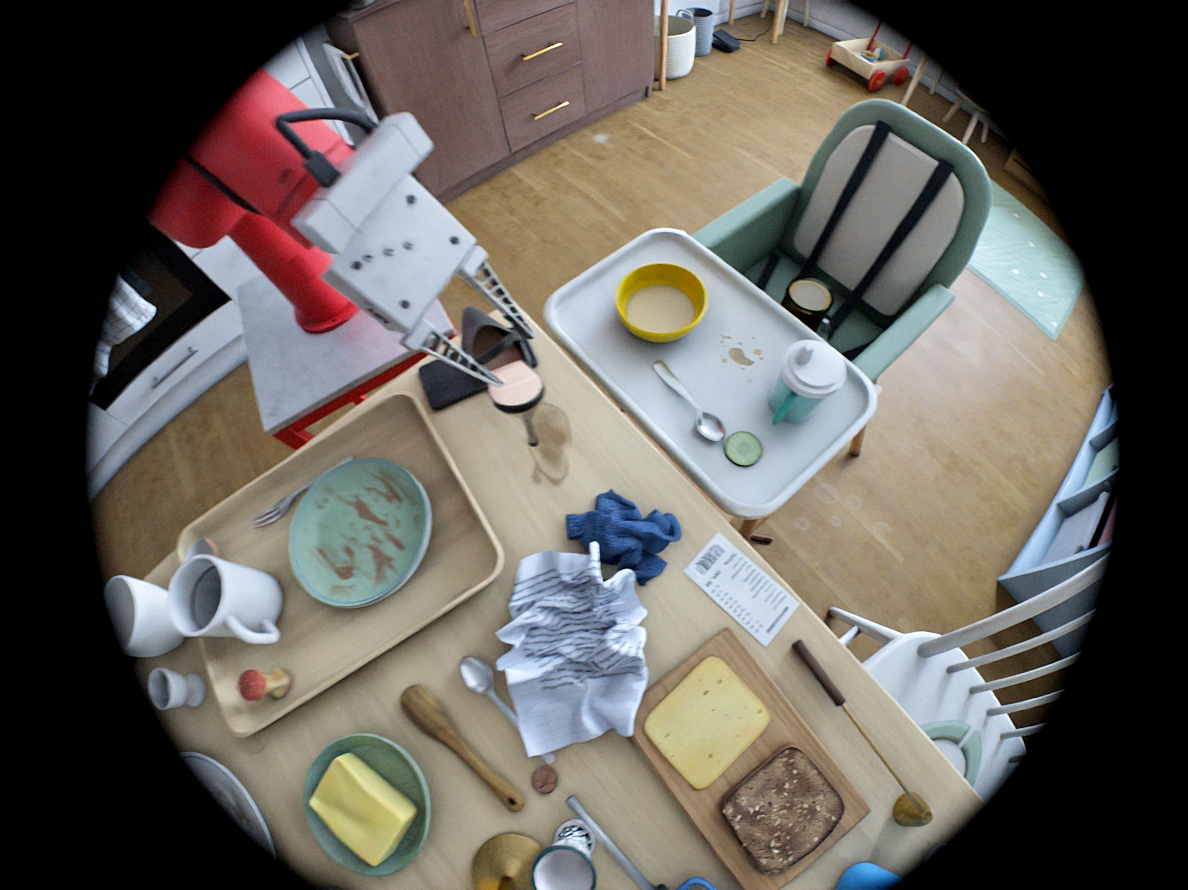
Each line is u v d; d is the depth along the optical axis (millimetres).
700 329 626
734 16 2337
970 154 524
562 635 453
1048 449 1240
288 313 719
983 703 630
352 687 446
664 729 403
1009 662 1030
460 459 537
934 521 1189
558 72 1630
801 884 353
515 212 1745
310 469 539
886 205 654
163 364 1285
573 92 1741
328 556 485
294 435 674
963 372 1358
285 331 704
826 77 2050
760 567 468
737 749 393
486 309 1564
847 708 398
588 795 398
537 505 509
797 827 357
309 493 505
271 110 226
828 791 366
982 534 1164
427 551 492
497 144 1714
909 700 646
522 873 362
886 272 720
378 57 1202
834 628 1108
